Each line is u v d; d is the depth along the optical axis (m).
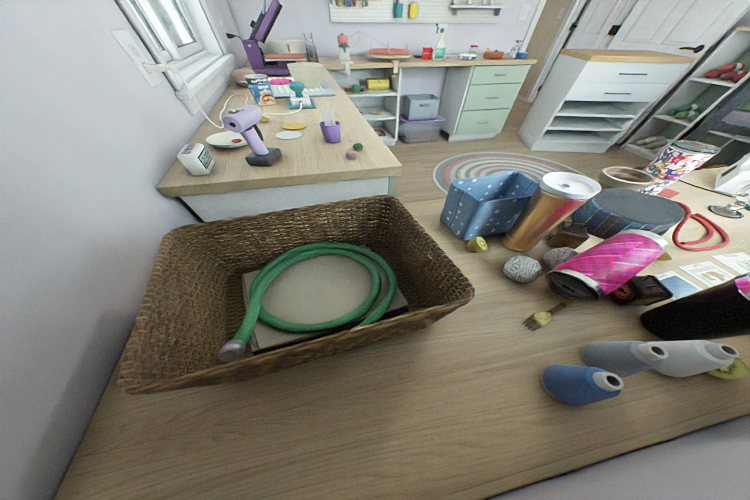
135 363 0.237
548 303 0.450
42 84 0.366
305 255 0.479
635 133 2.527
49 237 0.326
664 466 0.253
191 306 0.349
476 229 0.541
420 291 0.442
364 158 0.664
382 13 2.029
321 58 2.134
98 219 0.400
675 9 2.102
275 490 0.271
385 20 2.071
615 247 0.410
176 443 0.300
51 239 0.327
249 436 0.306
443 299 0.366
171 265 0.345
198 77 0.906
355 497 0.268
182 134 0.725
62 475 0.280
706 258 0.536
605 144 2.504
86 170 0.401
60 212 0.346
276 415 0.322
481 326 0.416
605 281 0.385
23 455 0.254
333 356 0.378
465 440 0.304
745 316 0.299
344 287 0.443
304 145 0.727
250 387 0.346
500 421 0.319
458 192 0.505
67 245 0.345
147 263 0.477
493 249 0.552
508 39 2.393
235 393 0.340
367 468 0.285
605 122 2.521
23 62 0.348
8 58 0.331
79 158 0.394
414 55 2.208
